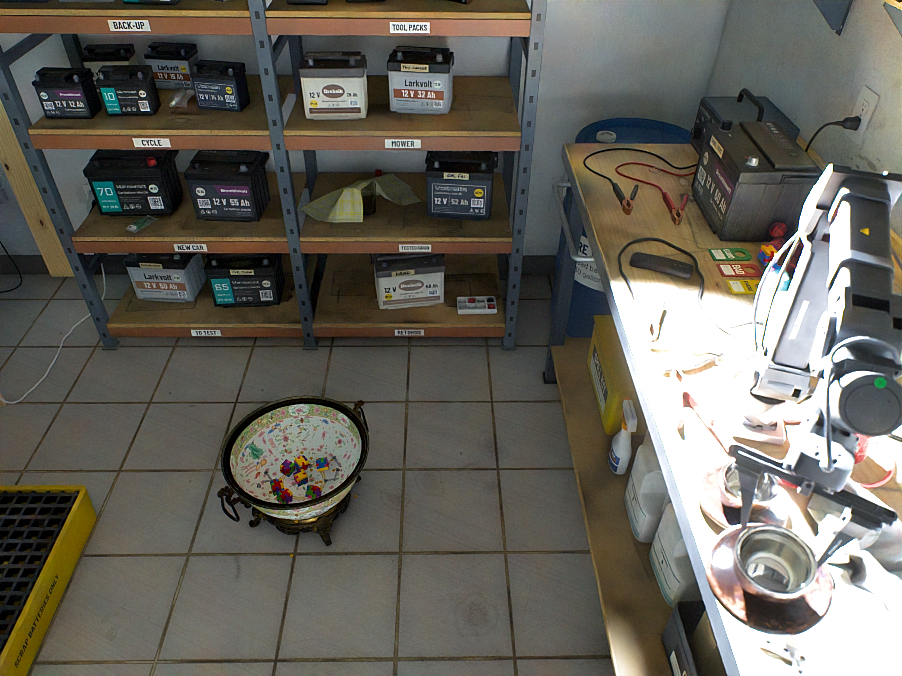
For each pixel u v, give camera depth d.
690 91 2.513
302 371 2.536
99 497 2.094
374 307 2.642
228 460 1.898
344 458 2.061
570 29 2.366
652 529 1.736
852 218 0.796
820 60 1.772
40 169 2.136
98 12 1.847
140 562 1.927
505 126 2.113
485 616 1.816
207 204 2.355
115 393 2.437
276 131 2.068
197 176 2.283
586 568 1.928
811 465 0.654
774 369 1.009
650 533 1.748
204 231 2.338
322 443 2.107
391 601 1.846
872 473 1.063
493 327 2.583
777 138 1.563
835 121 1.607
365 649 1.745
